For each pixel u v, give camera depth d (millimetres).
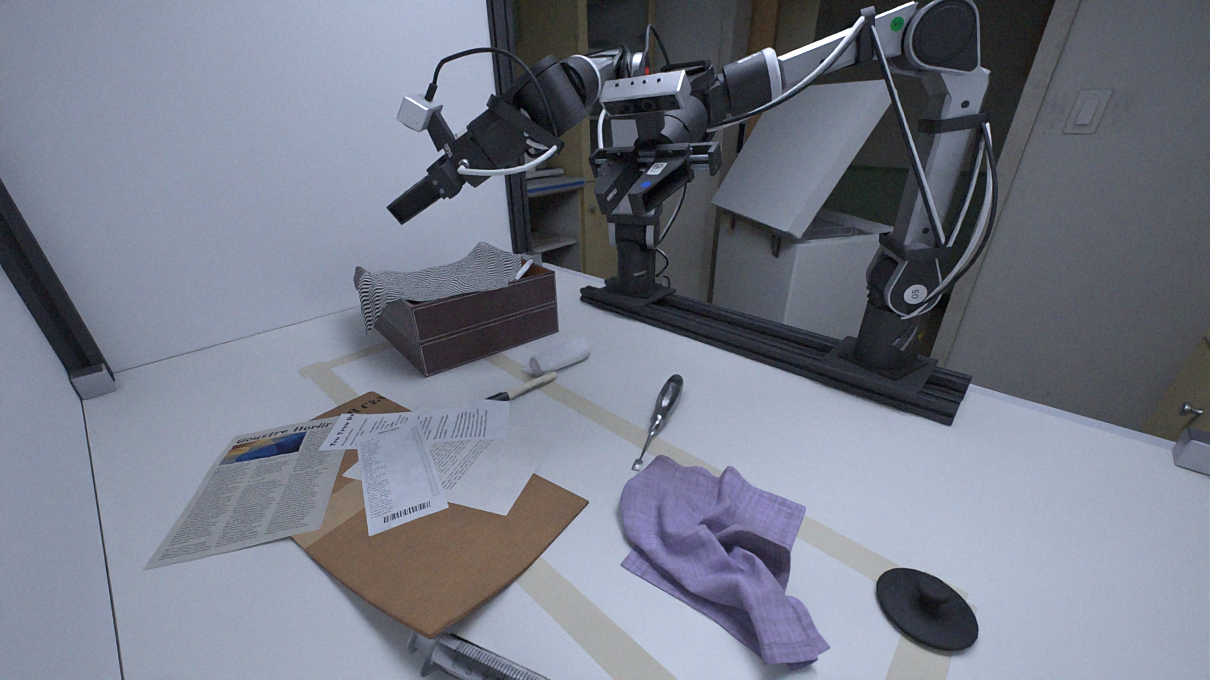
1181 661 357
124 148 710
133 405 689
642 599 404
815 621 385
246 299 876
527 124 501
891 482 526
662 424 609
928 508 491
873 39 503
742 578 386
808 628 377
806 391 695
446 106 1038
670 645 370
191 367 789
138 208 740
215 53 750
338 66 872
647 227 889
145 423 648
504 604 402
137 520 494
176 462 574
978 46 484
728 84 549
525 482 527
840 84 1495
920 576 387
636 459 559
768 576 388
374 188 980
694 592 397
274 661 364
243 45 771
